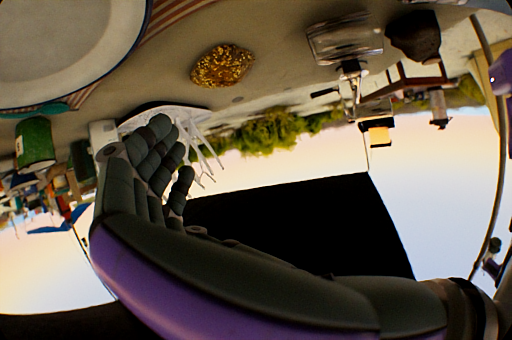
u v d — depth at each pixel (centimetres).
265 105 464.5
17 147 9.1
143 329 127.3
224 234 248.6
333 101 649.9
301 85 54.5
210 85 26.9
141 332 117.7
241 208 293.5
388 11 13.2
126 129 40.9
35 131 11.9
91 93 18.1
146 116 38.0
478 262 35.2
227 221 272.6
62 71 9.2
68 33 5.9
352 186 267.9
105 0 5.7
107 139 30.8
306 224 218.2
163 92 31.2
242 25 17.3
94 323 96.4
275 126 799.9
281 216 245.8
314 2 13.6
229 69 24.1
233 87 42.3
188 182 12.2
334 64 36.8
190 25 14.6
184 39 16.9
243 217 268.3
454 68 180.1
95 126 28.2
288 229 219.1
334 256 170.0
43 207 96.8
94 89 17.2
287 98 428.1
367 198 232.6
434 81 74.6
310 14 16.2
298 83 51.1
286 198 282.5
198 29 15.8
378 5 12.4
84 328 75.3
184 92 35.5
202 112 54.6
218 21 15.3
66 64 8.9
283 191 308.3
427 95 95.4
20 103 5.9
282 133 778.9
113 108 27.6
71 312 99.5
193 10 11.9
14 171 15.9
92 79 12.7
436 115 84.0
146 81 23.7
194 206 383.2
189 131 59.0
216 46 21.0
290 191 299.9
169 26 13.1
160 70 22.3
